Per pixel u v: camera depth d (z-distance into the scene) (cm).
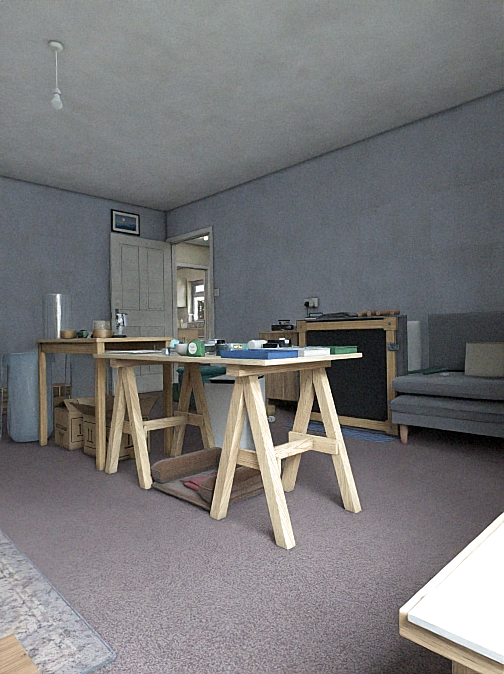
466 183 341.2
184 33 256.9
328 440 187.3
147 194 545.5
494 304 328.3
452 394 266.6
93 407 255.8
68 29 251.8
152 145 406.3
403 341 313.0
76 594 126.7
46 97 322.3
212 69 292.0
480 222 334.5
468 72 300.6
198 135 387.7
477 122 335.2
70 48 268.3
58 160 436.6
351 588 127.2
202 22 248.1
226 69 292.3
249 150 421.1
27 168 455.6
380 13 243.6
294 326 404.1
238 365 159.8
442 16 246.8
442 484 212.5
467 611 40.7
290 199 463.8
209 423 250.0
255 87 314.2
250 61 284.2
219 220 542.6
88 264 542.0
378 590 126.0
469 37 264.8
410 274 373.3
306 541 156.6
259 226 495.5
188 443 303.0
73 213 529.9
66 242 523.5
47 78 298.8
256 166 461.3
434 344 324.8
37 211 501.1
